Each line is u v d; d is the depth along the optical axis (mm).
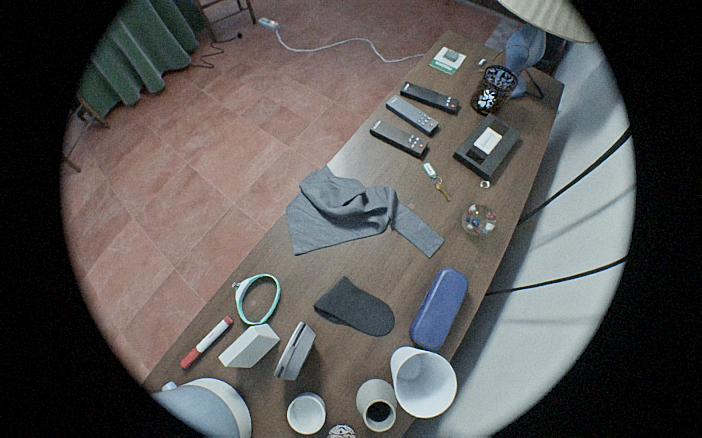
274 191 1223
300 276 529
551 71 1558
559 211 585
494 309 613
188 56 1596
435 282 484
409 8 1916
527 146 657
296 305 504
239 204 1198
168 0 1354
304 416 409
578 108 797
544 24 457
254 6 2020
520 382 353
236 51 1733
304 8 1958
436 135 680
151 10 1231
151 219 1175
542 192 754
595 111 642
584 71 892
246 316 495
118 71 1303
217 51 1748
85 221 1176
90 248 1108
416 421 570
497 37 1735
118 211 1199
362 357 458
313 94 1503
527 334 426
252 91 1536
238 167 1291
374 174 633
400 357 372
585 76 857
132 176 1292
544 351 352
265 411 416
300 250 551
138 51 1285
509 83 662
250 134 1384
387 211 585
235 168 1289
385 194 603
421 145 642
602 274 326
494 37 1734
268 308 502
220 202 1205
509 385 373
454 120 702
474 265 526
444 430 438
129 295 1010
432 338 434
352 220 575
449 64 807
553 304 409
